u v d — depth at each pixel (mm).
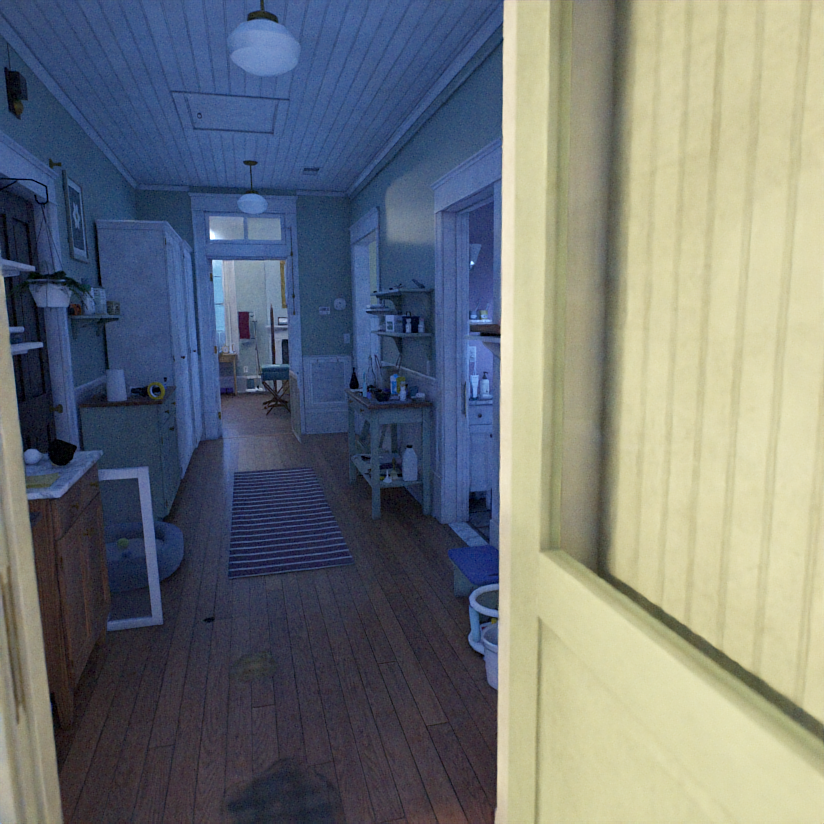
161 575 3340
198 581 3376
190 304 6444
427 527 4180
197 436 6434
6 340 988
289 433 7521
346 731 2148
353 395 4748
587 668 883
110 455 4043
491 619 2666
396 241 5164
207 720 2215
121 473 2692
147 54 3365
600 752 848
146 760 2020
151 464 4116
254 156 5556
